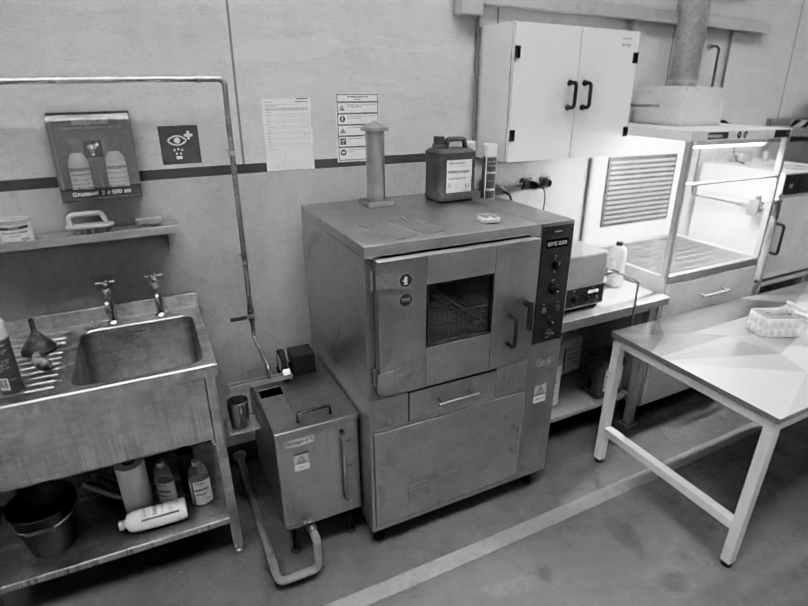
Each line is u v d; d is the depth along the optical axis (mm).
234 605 1915
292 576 1963
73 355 1846
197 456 2406
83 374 1882
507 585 1999
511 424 2260
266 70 2092
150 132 1985
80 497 2150
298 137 2237
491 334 1978
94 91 1859
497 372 2118
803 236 3231
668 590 1968
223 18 1961
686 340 2329
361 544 2186
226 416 2539
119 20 1819
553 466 2643
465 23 2396
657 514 2333
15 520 1849
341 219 2014
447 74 2443
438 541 2201
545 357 2215
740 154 3409
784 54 3468
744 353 2211
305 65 2152
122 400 1696
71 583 1988
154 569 2057
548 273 2052
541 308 2101
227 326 2387
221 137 2104
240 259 2309
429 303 2437
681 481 2216
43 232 1937
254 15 2004
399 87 2362
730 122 3451
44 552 1844
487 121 2501
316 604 1923
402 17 2259
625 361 2870
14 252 1916
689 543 2177
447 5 2329
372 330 1781
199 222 2178
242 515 2333
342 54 2202
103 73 1852
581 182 3040
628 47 2507
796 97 3685
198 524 2024
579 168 2997
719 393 1961
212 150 2105
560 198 3010
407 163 2509
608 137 2645
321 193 2371
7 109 1763
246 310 2401
